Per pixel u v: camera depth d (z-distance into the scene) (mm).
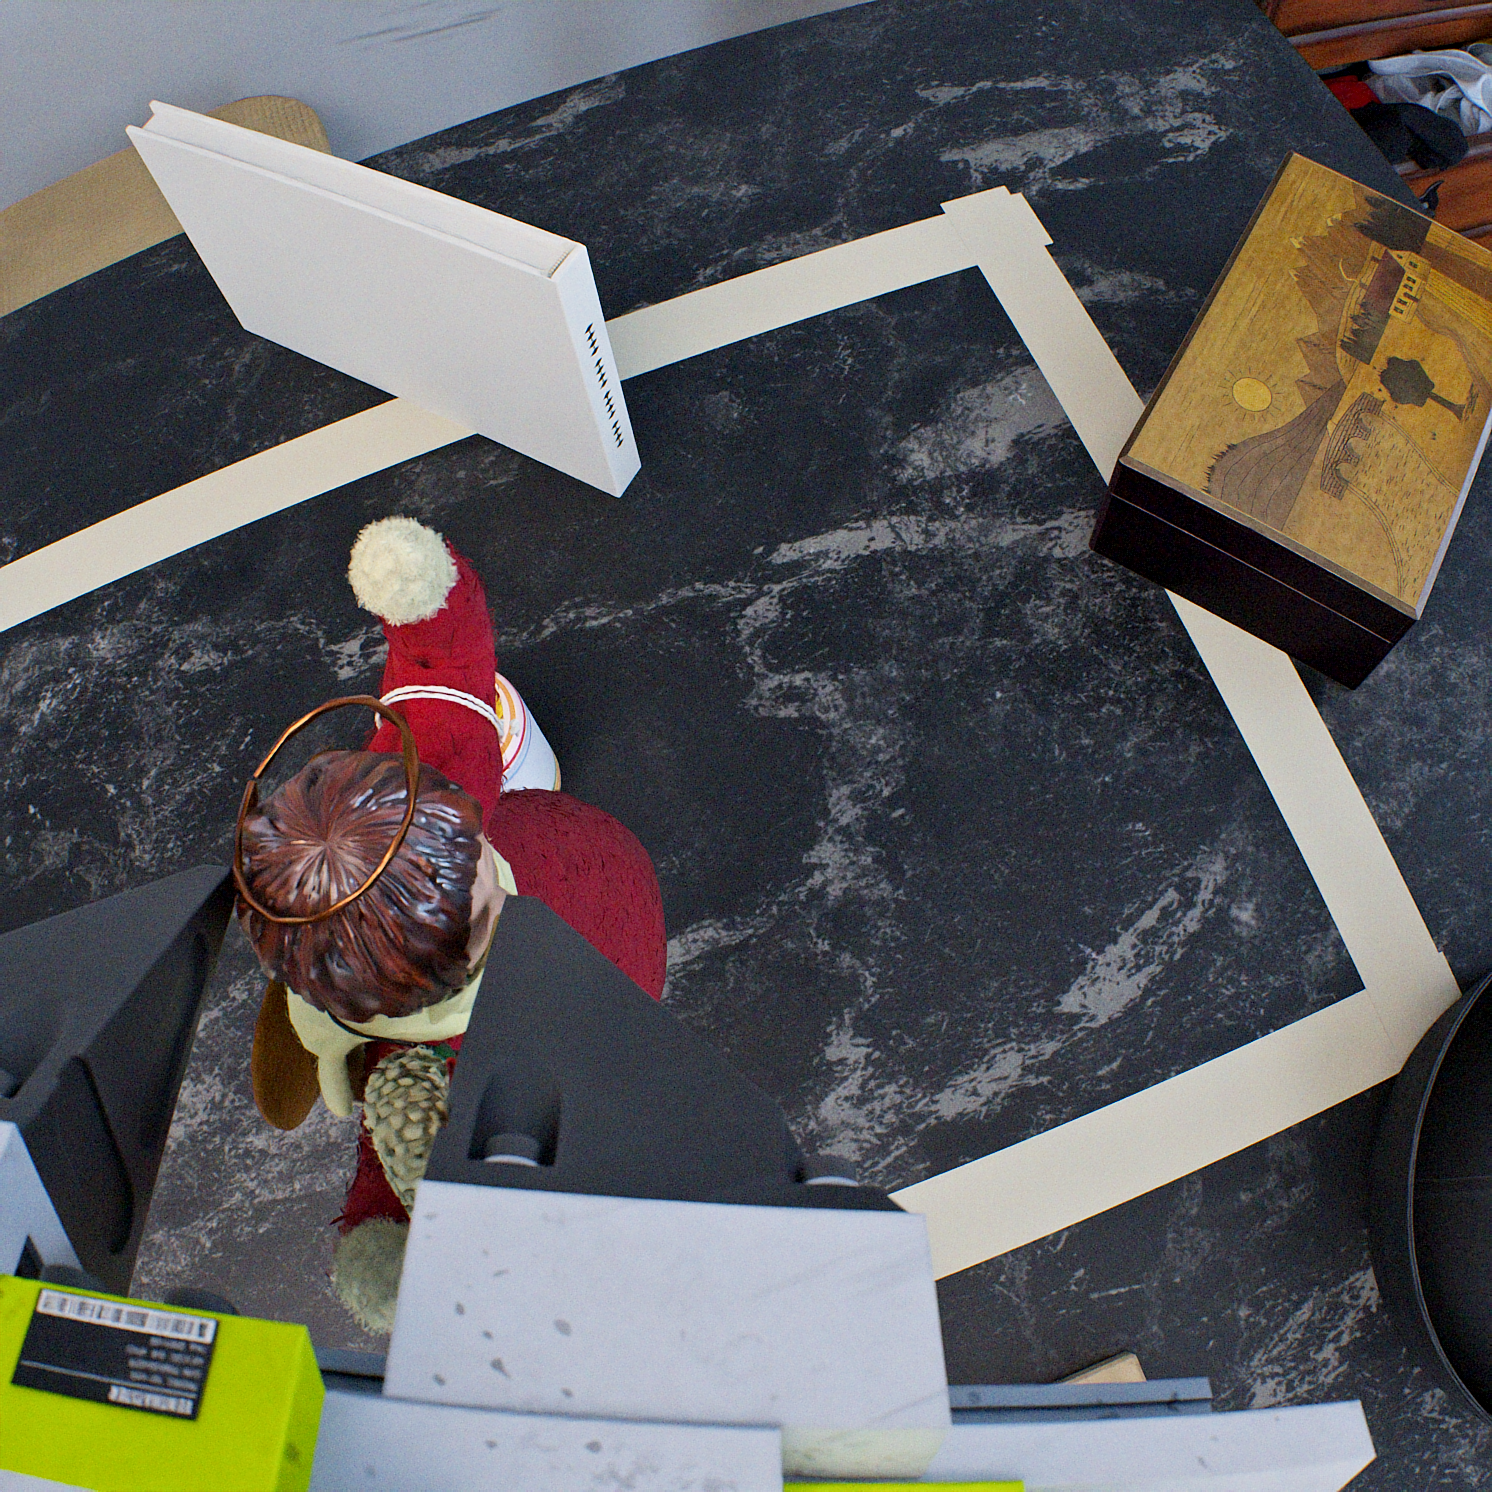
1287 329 501
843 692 535
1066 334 588
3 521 588
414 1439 84
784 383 586
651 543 562
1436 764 512
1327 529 470
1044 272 601
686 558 559
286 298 556
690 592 553
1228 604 525
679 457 576
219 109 1028
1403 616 461
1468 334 498
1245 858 504
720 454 575
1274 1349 441
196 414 600
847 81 651
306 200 464
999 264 604
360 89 1144
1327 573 468
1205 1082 476
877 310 598
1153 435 487
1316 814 508
